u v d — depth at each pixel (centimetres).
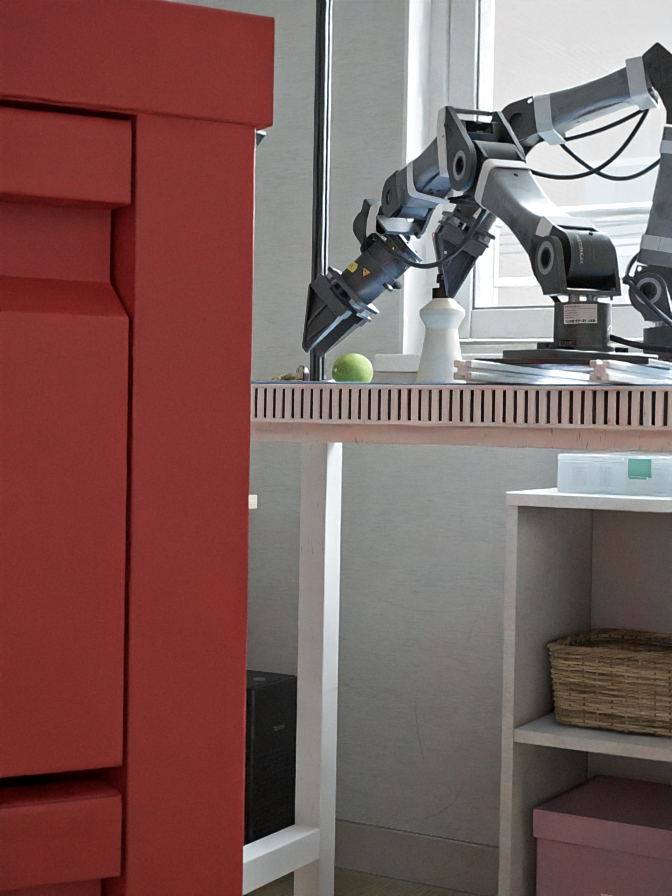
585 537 260.4
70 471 71.6
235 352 75.5
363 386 166.9
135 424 73.1
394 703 285.4
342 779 291.2
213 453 75.1
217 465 75.2
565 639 244.9
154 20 72.5
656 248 208.2
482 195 184.6
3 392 70.0
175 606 74.4
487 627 275.6
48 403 71.0
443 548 279.9
